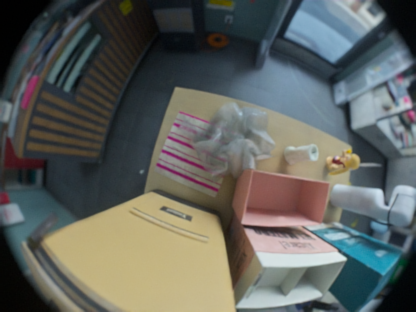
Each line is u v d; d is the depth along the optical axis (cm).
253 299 14.1
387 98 61.7
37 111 30.6
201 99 39.7
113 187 110.1
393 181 86.3
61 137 54.4
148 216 19.2
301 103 118.9
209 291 8.7
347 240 20.1
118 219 15.0
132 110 116.8
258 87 119.6
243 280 15.2
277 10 64.2
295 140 38.9
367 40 39.1
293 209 36.7
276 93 119.3
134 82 119.7
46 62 25.2
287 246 18.7
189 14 68.4
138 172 111.7
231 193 37.4
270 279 17.8
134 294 5.7
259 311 14.1
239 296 13.3
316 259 14.3
